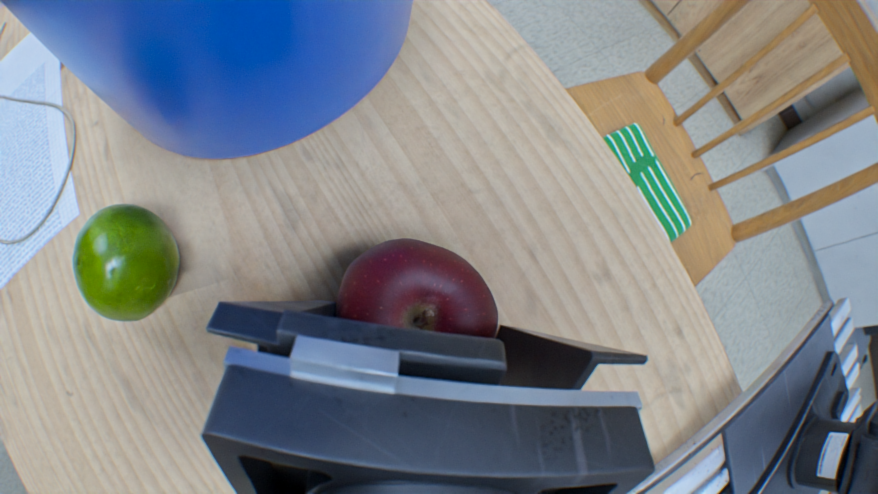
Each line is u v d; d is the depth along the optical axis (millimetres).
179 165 261
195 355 238
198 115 193
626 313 278
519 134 295
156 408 226
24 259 226
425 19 308
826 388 230
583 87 655
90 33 107
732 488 216
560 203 288
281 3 141
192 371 235
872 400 1154
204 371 237
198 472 221
